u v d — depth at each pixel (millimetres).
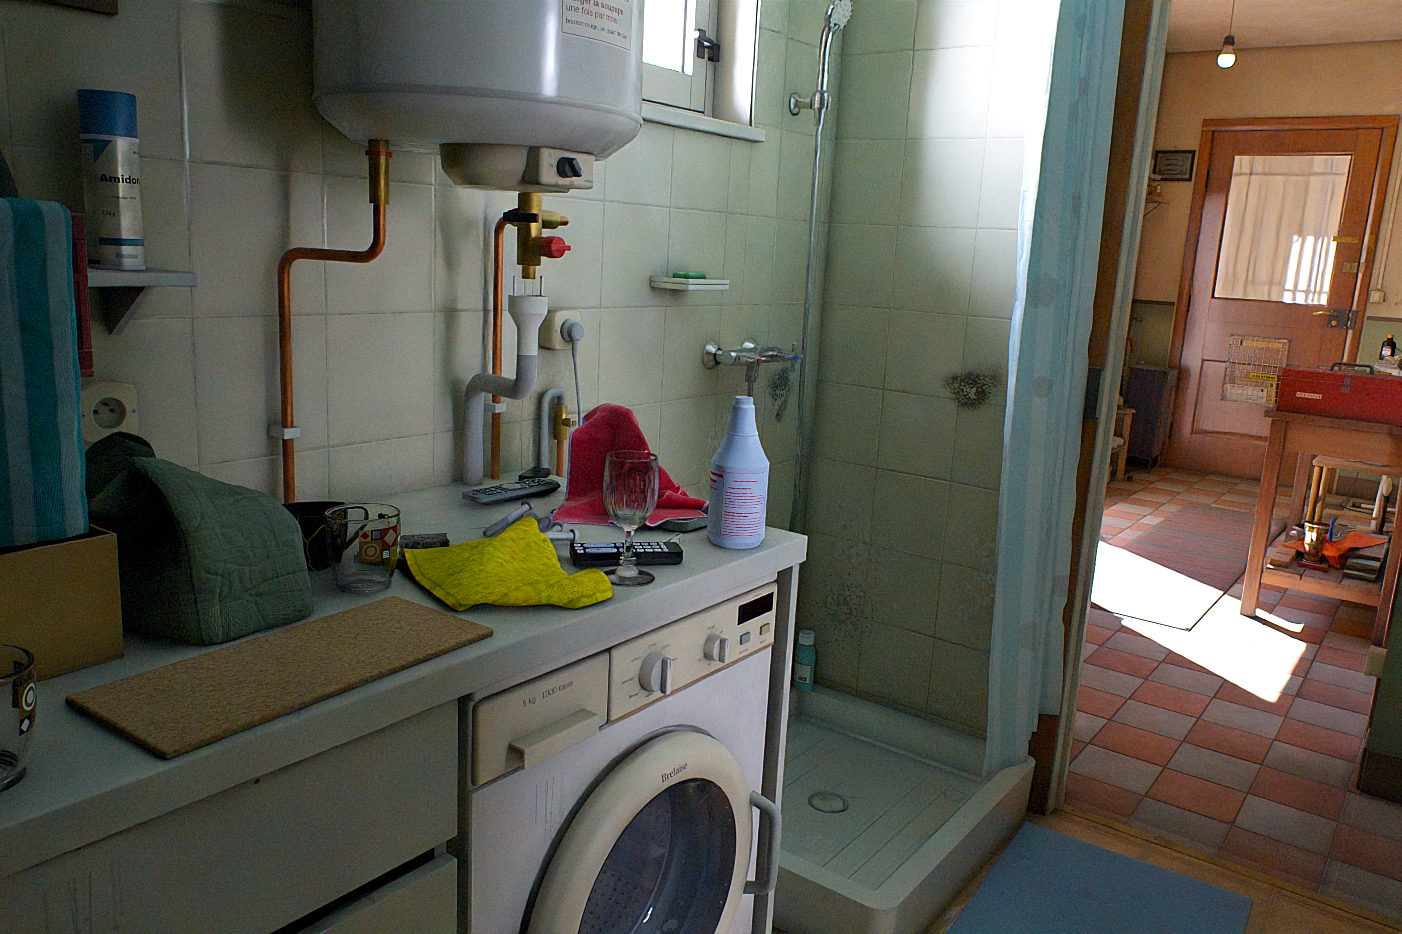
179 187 1352
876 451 2656
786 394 2626
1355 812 2608
